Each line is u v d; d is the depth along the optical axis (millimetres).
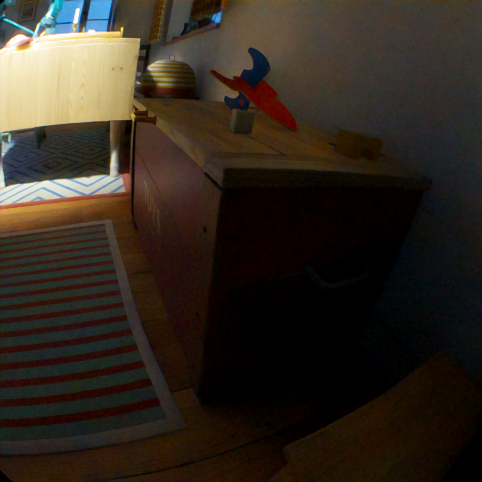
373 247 494
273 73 934
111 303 716
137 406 485
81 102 1148
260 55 583
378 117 598
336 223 409
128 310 710
